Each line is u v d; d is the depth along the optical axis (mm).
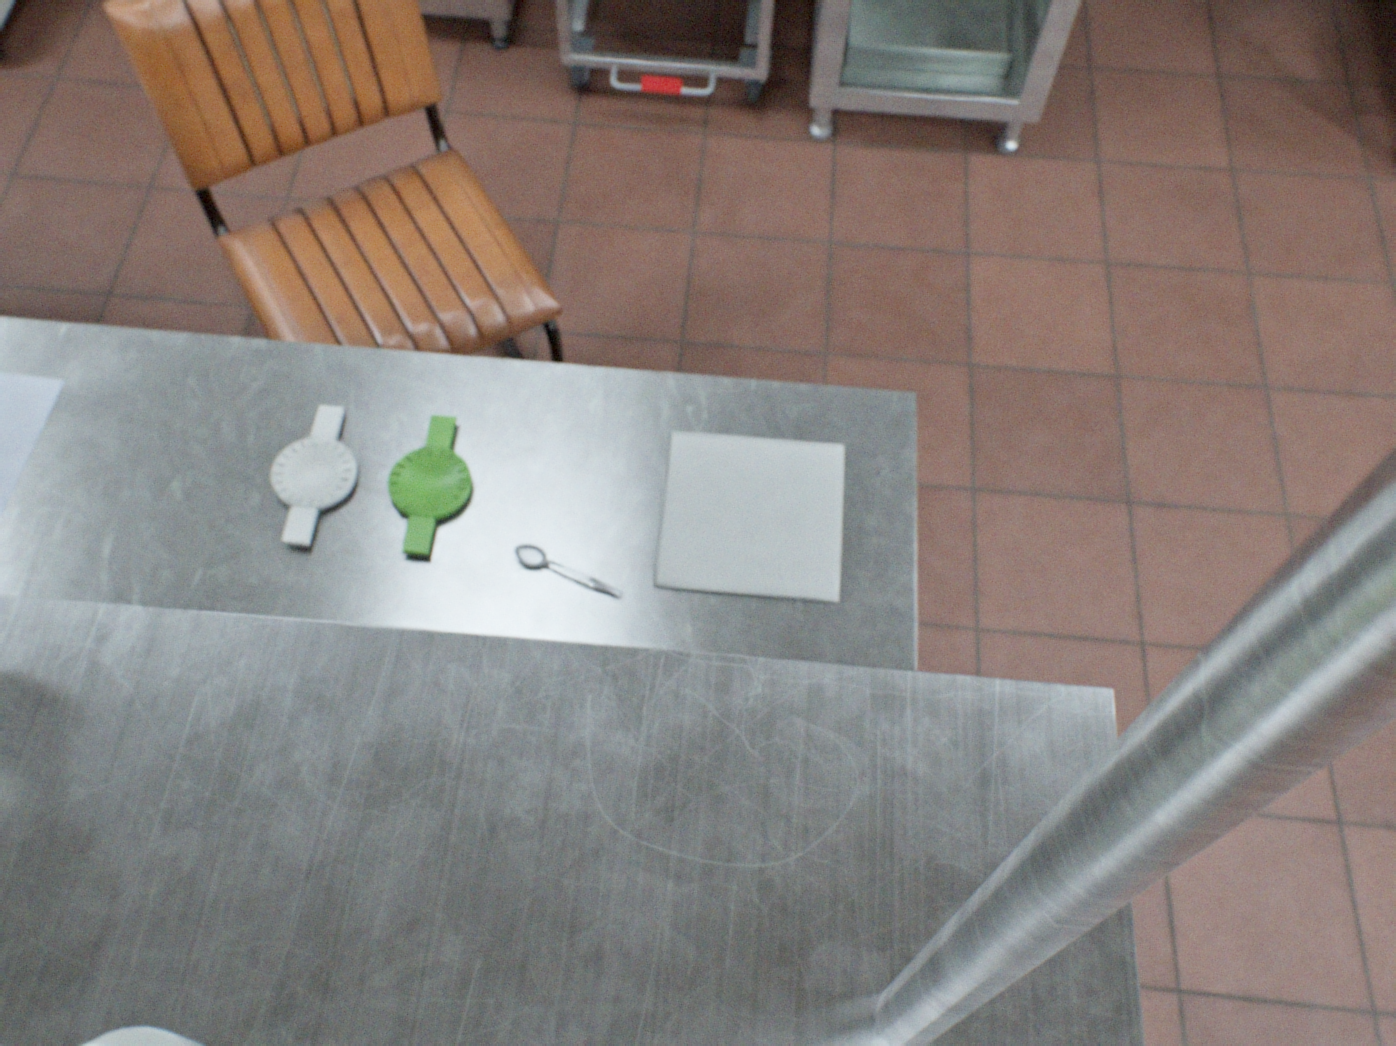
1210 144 2947
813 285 2727
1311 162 2924
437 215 2174
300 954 658
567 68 3028
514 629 1455
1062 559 2419
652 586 1485
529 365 1634
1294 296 2736
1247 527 2461
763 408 1609
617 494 1544
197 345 1638
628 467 1563
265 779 702
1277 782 255
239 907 669
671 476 1555
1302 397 2610
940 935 504
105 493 1530
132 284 2689
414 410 1597
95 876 676
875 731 722
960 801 704
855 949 665
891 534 1525
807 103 2989
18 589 1468
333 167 2861
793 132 2943
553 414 1598
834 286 2727
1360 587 199
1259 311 2715
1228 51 3095
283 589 1474
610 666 738
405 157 2880
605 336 2651
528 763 709
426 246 2141
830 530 1521
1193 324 2695
